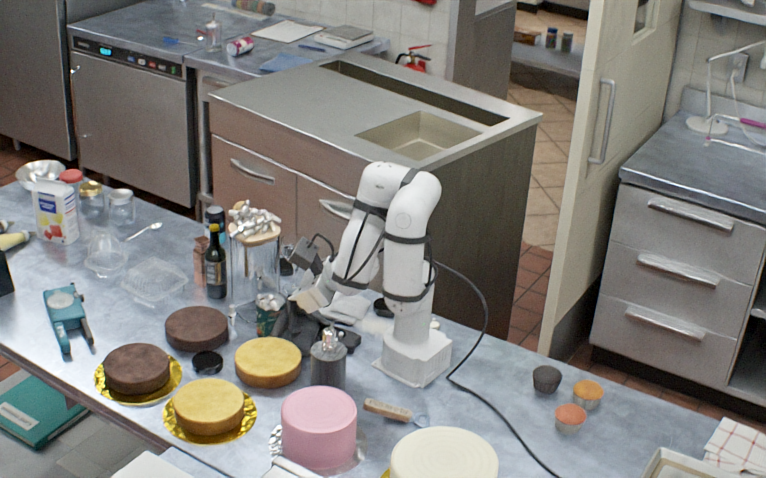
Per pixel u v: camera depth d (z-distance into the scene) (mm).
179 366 2097
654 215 3222
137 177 4500
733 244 3098
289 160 3101
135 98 4286
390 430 1954
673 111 3782
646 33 3271
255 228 2174
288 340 2171
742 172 3224
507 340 3807
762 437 1922
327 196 3034
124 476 1694
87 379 2035
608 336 3521
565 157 5446
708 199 3060
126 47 4164
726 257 3131
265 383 2041
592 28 2791
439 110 3229
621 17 2928
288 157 3099
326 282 2085
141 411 1955
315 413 1839
